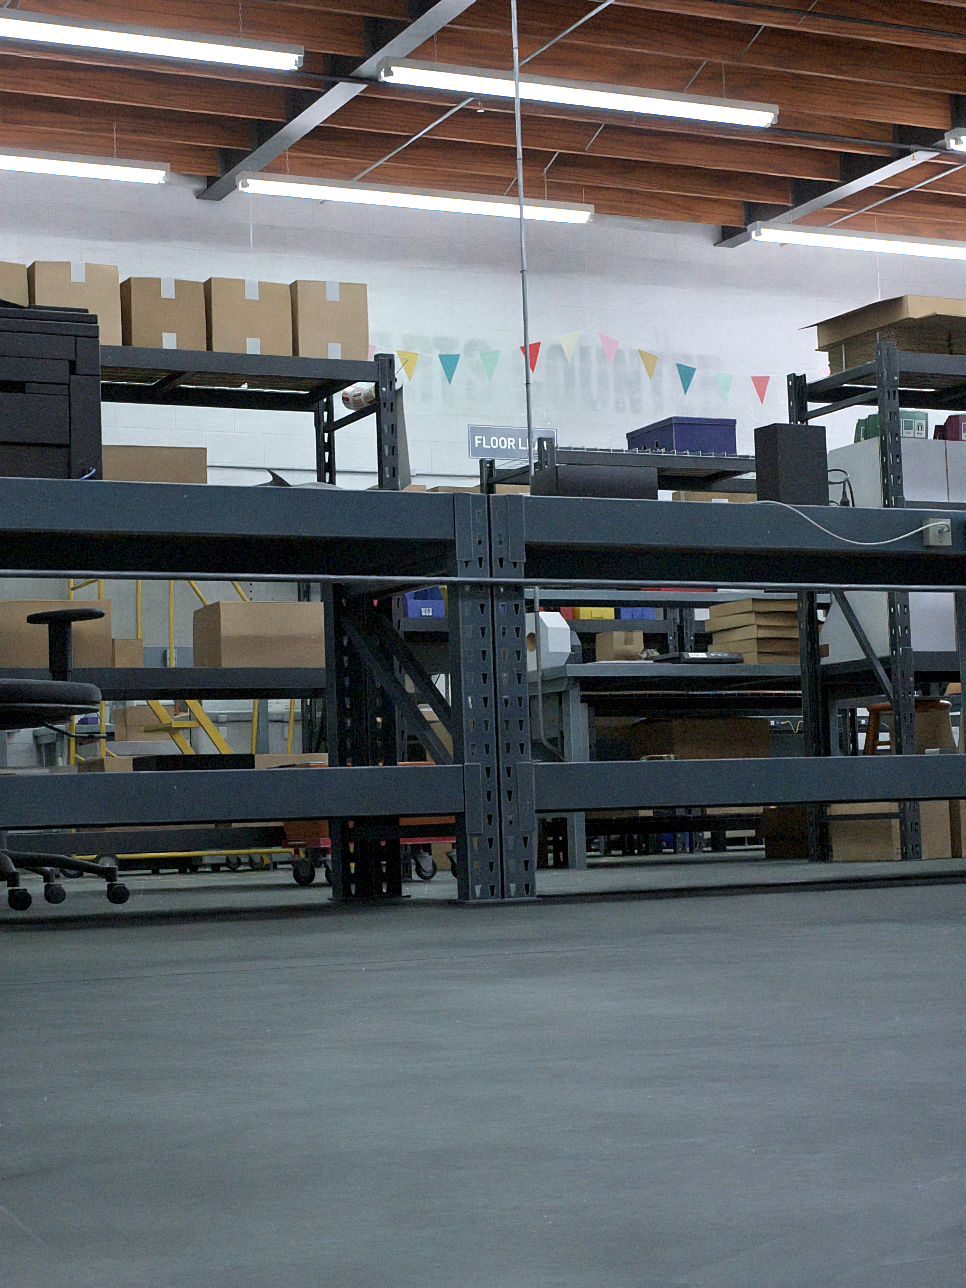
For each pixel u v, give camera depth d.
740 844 16.232
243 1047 1.687
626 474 5.456
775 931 3.191
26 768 5.001
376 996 2.177
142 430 14.995
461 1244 0.844
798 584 5.362
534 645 9.178
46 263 7.592
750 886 5.530
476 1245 0.841
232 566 5.568
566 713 8.900
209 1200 0.970
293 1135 1.174
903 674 8.132
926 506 8.191
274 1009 2.057
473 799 4.970
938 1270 0.764
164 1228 0.903
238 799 4.741
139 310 7.722
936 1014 1.755
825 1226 0.852
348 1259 0.823
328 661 5.674
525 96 12.576
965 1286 0.736
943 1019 1.709
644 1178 0.987
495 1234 0.863
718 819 10.091
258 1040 1.742
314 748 12.079
